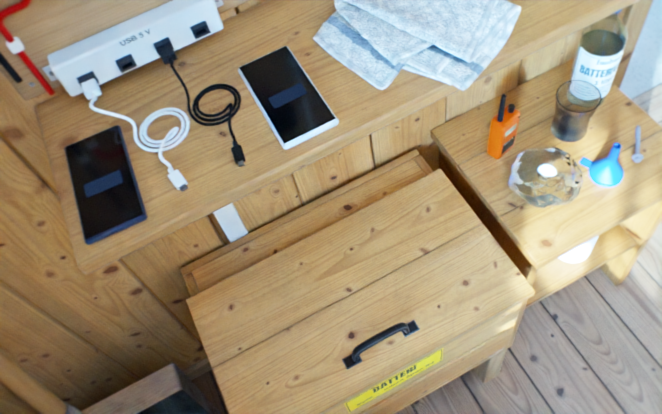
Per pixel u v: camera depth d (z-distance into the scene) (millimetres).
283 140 670
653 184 1096
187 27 740
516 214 1104
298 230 1178
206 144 695
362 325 1035
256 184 663
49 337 1164
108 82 775
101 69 728
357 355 979
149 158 696
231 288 1110
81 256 637
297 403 980
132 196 658
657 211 1244
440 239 1102
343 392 979
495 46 704
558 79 1258
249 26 794
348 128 678
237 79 745
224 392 1007
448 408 1439
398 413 1449
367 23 727
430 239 1105
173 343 1406
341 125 682
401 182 1203
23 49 686
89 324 1193
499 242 1194
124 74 779
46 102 772
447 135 1222
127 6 716
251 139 690
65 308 1120
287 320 1060
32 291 1045
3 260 955
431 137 1249
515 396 1432
